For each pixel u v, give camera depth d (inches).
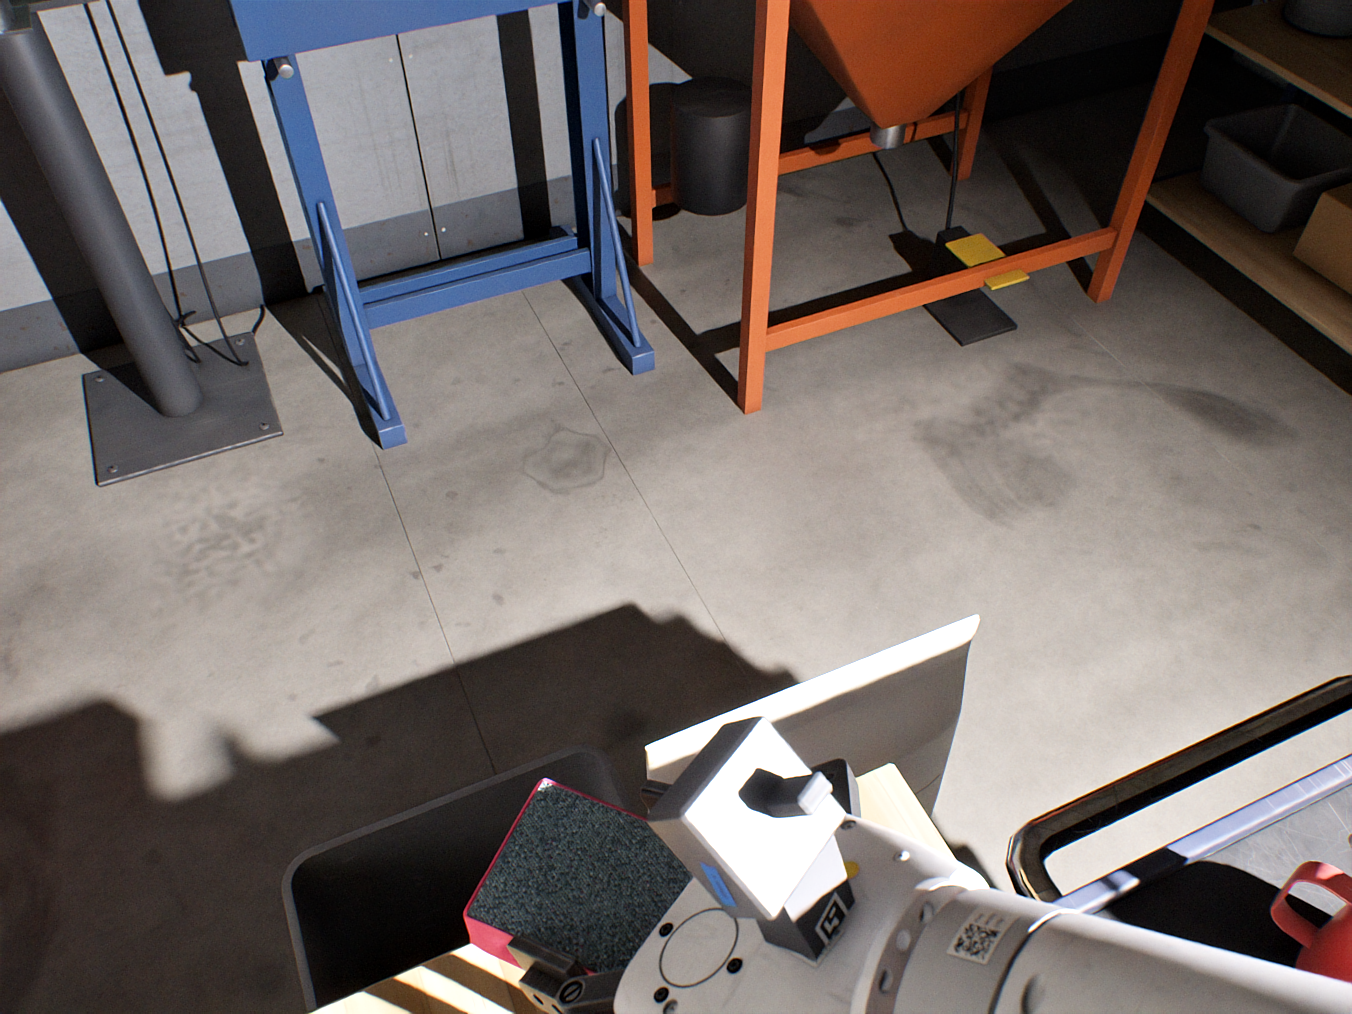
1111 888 24.43
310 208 76.47
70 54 76.04
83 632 72.27
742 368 83.38
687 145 86.48
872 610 73.25
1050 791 64.40
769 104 67.12
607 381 88.67
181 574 75.51
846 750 45.72
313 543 77.33
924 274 98.12
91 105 78.79
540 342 91.98
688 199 89.99
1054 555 76.36
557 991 15.64
